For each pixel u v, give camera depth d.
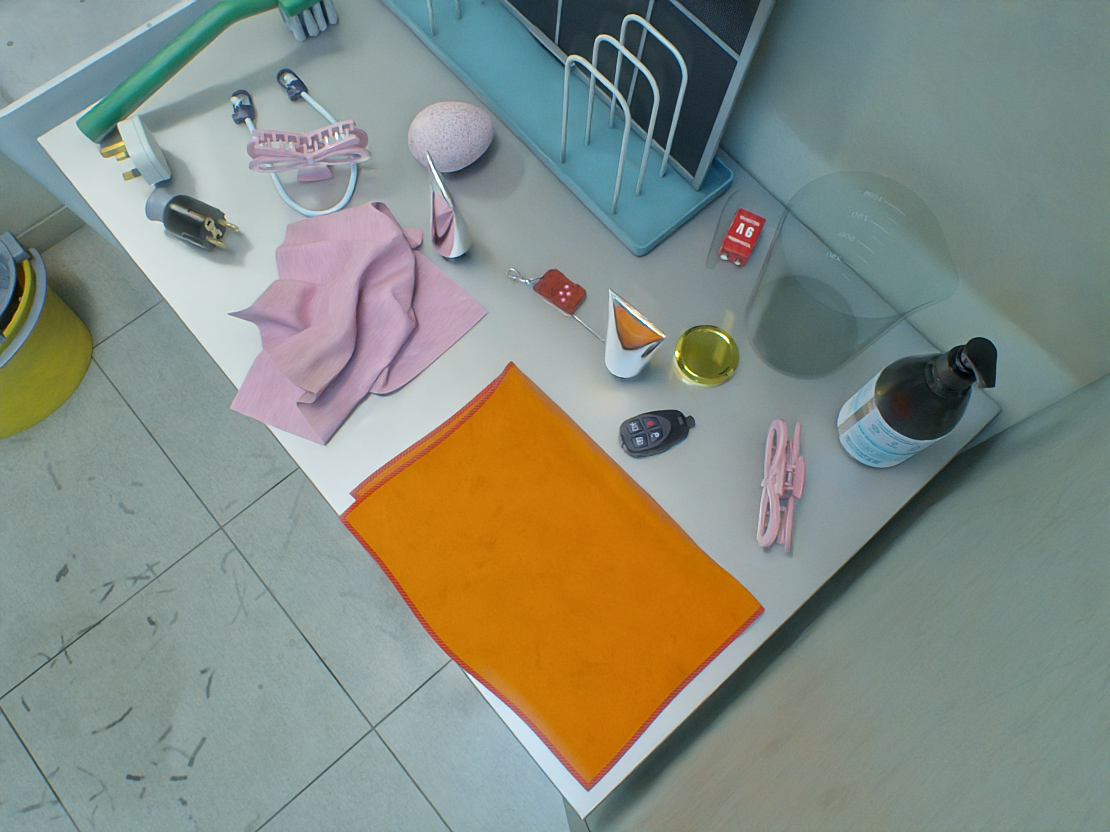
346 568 1.494
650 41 0.692
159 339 1.623
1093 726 0.230
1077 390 0.629
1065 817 0.206
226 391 1.593
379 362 0.696
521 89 0.800
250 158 0.772
